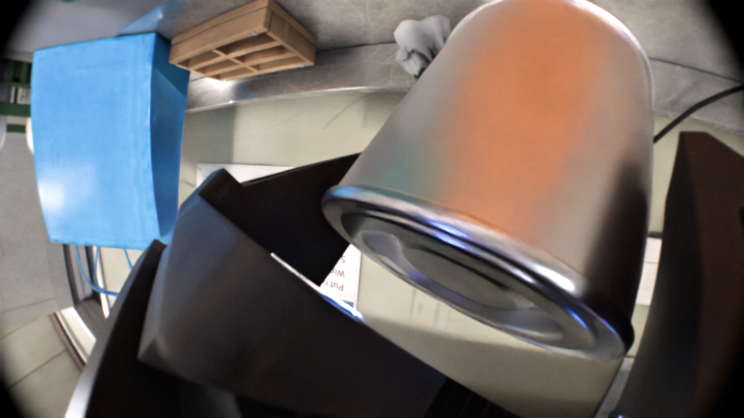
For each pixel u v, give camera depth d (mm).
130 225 277
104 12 162
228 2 191
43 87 198
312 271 76
